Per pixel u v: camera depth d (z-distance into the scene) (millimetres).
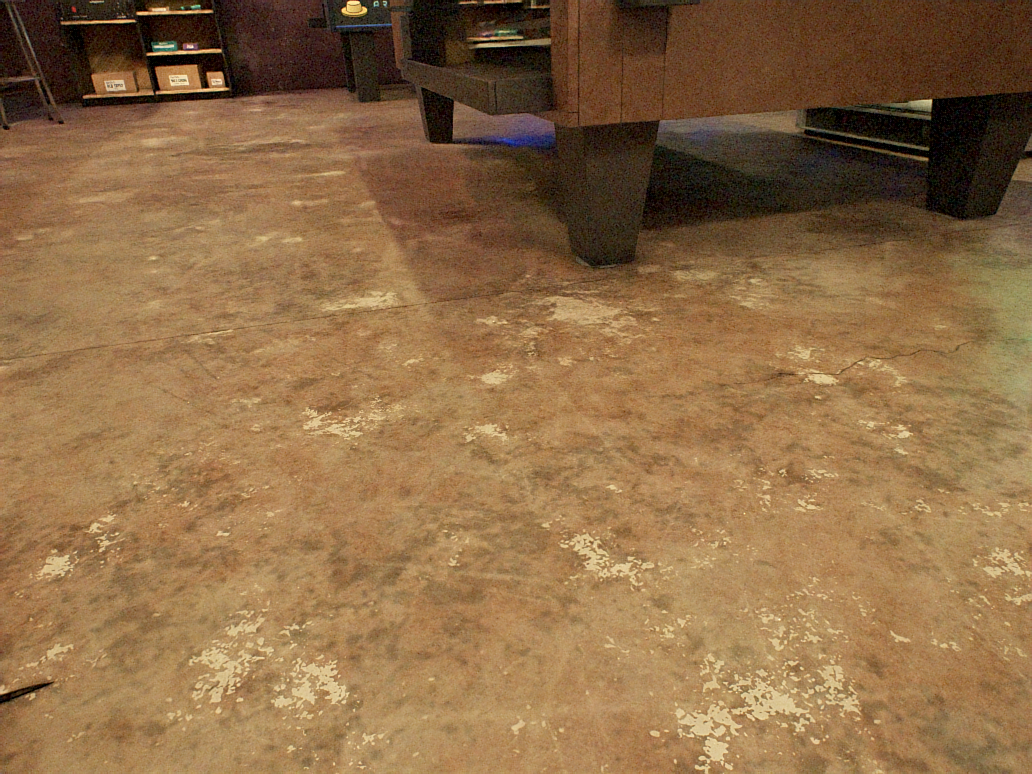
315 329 1246
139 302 1404
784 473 810
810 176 2239
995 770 489
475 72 1895
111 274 1576
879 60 1357
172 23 5672
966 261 1451
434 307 1322
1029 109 1596
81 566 710
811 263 1474
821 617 617
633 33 1205
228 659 598
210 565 704
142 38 5256
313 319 1289
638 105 1261
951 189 1720
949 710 531
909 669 565
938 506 747
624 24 1195
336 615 639
